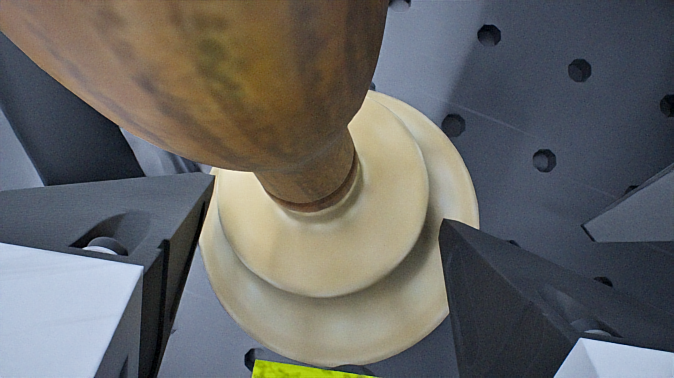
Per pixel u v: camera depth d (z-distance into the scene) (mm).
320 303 120
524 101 288
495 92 289
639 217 100
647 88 287
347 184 88
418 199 108
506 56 289
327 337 143
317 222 99
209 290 289
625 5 288
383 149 107
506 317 94
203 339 288
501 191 287
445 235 133
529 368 84
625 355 72
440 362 285
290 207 89
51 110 209
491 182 287
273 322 145
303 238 103
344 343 145
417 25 291
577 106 287
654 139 286
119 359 62
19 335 54
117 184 104
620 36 288
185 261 110
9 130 176
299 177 70
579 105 287
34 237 71
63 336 55
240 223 108
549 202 286
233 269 145
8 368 51
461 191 153
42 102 205
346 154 78
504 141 288
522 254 117
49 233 73
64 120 215
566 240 285
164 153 273
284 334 147
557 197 286
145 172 272
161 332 92
